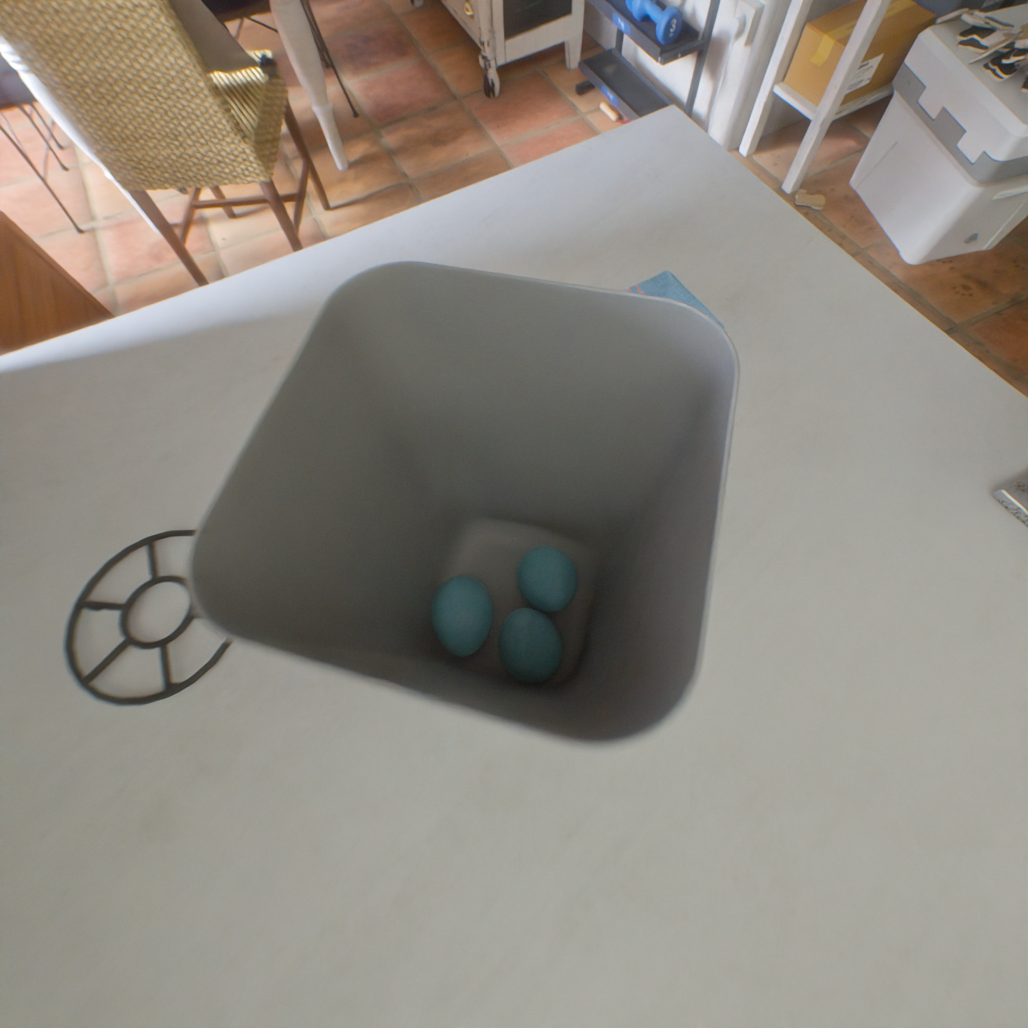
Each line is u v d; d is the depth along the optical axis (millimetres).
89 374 667
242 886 420
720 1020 368
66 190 2128
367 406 326
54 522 577
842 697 448
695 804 421
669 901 396
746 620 480
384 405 344
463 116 2181
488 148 2080
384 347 320
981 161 1381
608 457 378
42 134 2074
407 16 2542
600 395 327
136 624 520
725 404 237
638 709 208
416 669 299
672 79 2029
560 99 2182
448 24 2487
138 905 420
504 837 421
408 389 354
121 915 419
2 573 555
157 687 492
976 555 492
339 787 445
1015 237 1674
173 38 1165
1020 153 1338
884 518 513
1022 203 1514
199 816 443
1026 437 539
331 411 292
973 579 483
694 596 205
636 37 1770
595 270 685
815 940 382
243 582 244
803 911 389
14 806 458
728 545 512
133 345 684
